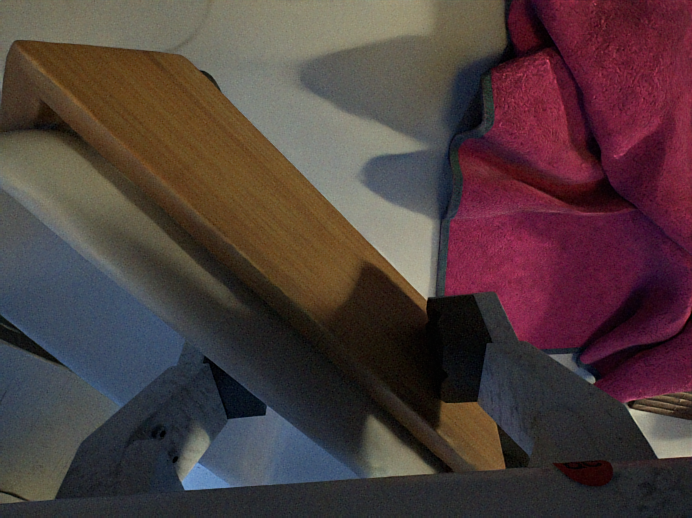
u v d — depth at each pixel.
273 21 0.204
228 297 0.085
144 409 0.081
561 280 0.271
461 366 0.094
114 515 0.059
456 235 0.253
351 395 0.094
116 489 0.069
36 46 0.073
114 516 0.059
